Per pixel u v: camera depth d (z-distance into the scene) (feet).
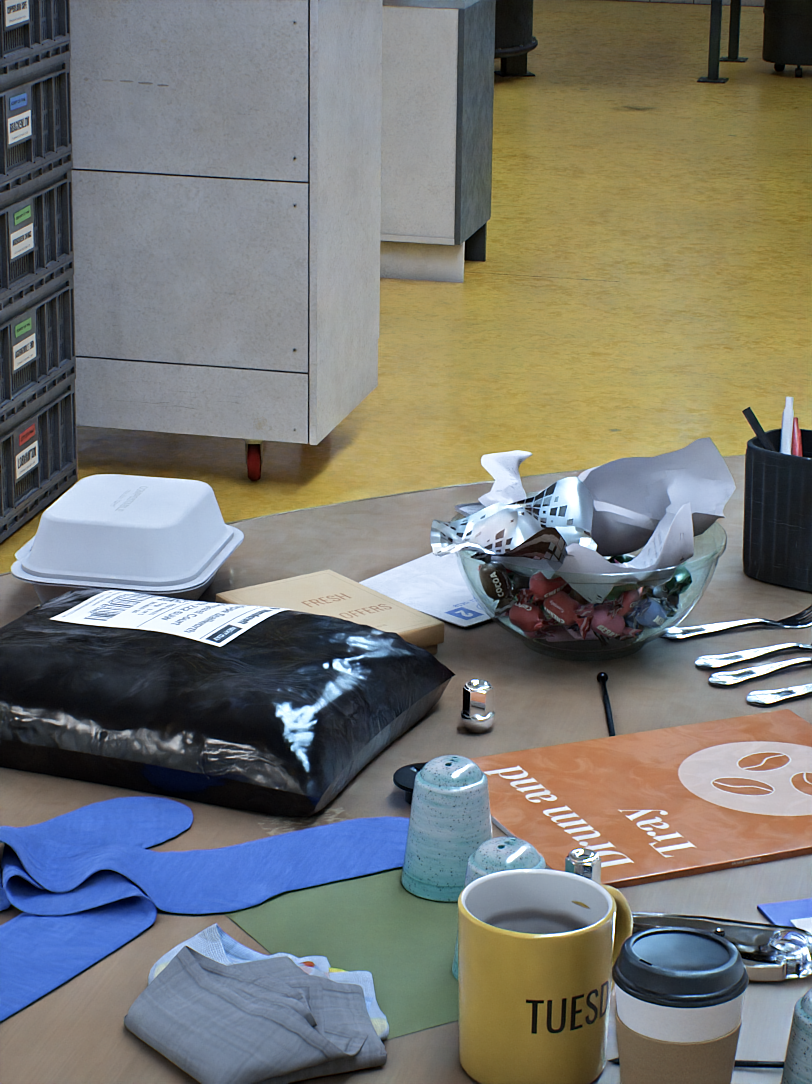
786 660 6.576
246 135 18.422
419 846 5.247
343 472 19.667
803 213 29.511
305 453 20.135
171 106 18.488
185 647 5.928
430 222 25.667
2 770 5.853
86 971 4.952
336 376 19.340
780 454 7.001
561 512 6.468
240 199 18.573
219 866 5.374
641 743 6.006
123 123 18.608
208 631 6.019
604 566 6.334
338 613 6.614
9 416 17.870
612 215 29.257
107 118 18.625
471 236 26.796
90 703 5.762
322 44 18.220
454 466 19.855
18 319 17.849
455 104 25.266
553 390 22.017
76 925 5.116
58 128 18.386
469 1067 4.572
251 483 19.369
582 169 31.984
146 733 5.696
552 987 4.453
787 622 6.825
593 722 6.168
